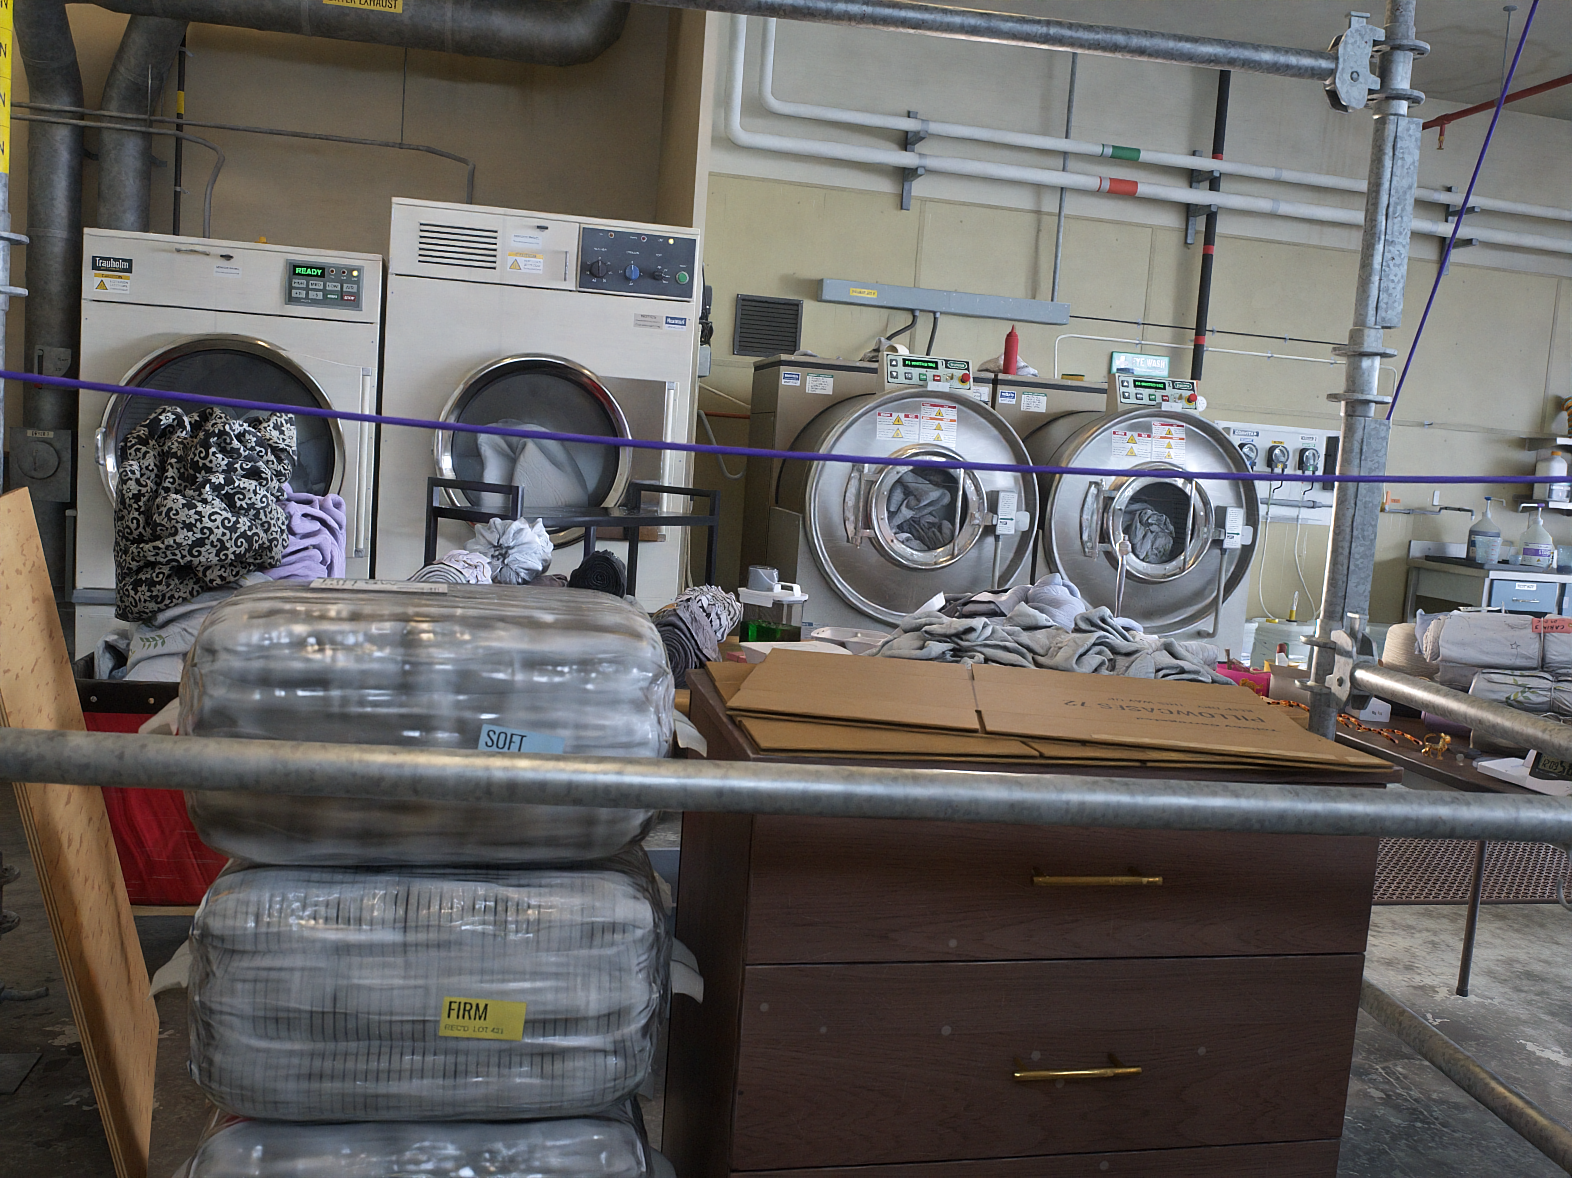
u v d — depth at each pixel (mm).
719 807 1277
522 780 1248
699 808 1278
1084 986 1629
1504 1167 2387
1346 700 2405
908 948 1573
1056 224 6427
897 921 1566
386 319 4287
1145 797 1323
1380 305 2418
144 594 2710
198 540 2700
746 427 6218
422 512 4380
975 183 6323
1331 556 2487
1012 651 2536
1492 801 1375
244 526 2773
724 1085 1616
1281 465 6695
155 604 2734
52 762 1198
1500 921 3800
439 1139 1487
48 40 5071
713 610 2787
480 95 5803
